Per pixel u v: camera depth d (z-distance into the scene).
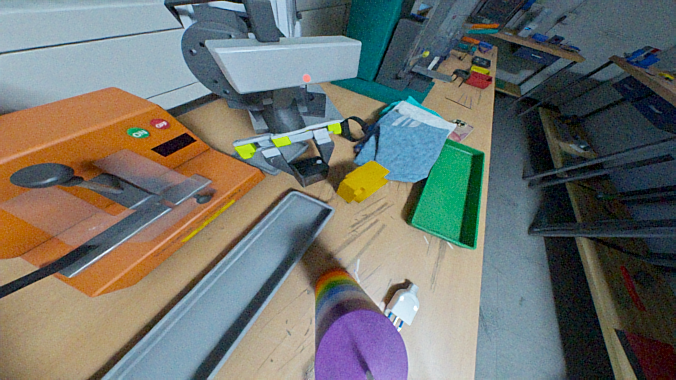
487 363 0.801
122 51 0.218
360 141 0.394
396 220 0.293
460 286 0.248
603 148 1.714
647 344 0.767
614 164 1.556
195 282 0.203
